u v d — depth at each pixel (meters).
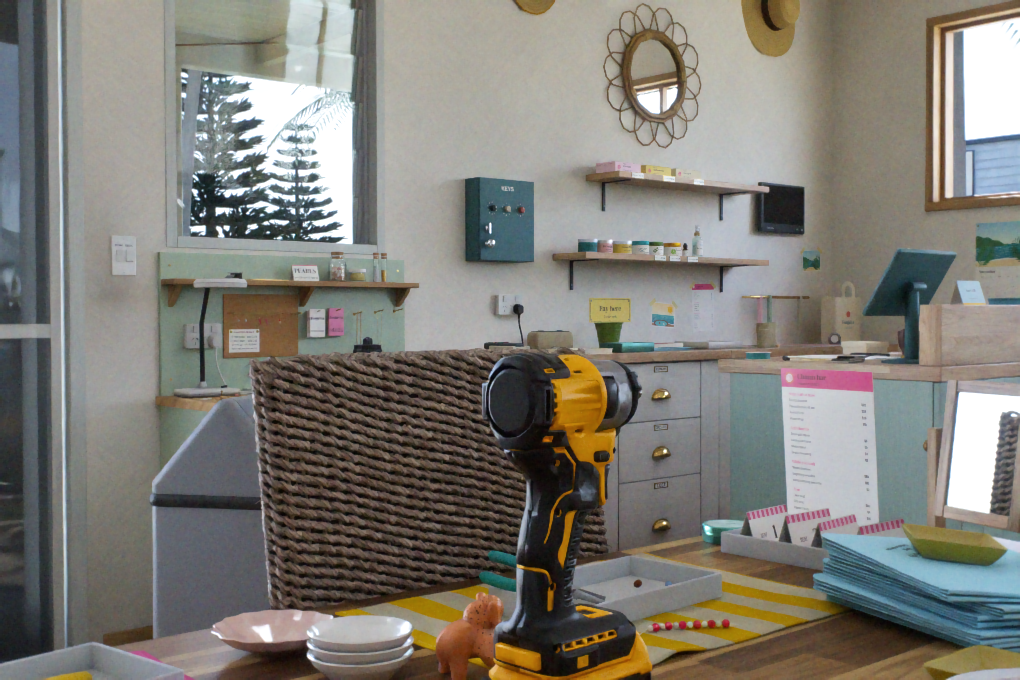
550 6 4.584
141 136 3.535
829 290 5.558
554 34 4.615
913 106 5.487
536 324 4.574
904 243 5.533
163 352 3.568
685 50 5.114
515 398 0.784
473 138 4.359
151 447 3.568
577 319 4.716
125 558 3.520
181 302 3.603
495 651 0.818
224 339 3.691
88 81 3.429
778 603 1.187
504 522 1.402
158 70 3.567
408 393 1.333
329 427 1.248
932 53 5.397
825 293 5.809
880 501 2.826
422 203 4.212
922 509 2.743
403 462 1.315
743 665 0.982
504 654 0.803
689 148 5.140
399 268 4.127
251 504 2.711
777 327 5.562
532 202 4.436
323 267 3.927
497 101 4.432
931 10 5.410
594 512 1.476
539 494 0.803
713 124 5.242
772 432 3.062
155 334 3.572
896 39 5.547
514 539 1.403
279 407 1.205
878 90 5.623
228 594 2.735
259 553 2.717
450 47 4.284
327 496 1.232
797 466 1.605
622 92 4.865
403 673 0.963
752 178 5.426
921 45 5.451
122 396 3.508
